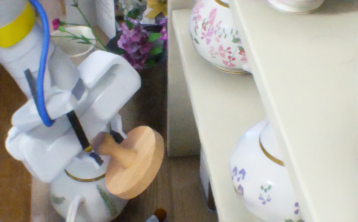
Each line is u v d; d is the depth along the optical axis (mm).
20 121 964
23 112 965
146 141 1098
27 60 950
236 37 1048
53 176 1023
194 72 1117
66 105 943
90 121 1040
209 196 1340
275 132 603
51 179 1022
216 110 1051
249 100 1069
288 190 806
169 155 1459
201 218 1346
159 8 1693
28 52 946
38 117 956
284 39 676
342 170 551
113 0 1716
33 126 964
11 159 2751
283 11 708
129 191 1076
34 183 1407
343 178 545
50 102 948
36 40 949
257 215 844
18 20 918
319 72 639
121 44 1332
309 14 707
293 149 567
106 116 1054
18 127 968
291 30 686
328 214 518
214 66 1124
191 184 1409
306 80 631
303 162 556
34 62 954
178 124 1410
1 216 2544
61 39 1621
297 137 577
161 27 1658
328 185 539
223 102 1065
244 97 1074
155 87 1485
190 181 1415
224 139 1006
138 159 1090
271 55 657
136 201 1375
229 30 1048
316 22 697
